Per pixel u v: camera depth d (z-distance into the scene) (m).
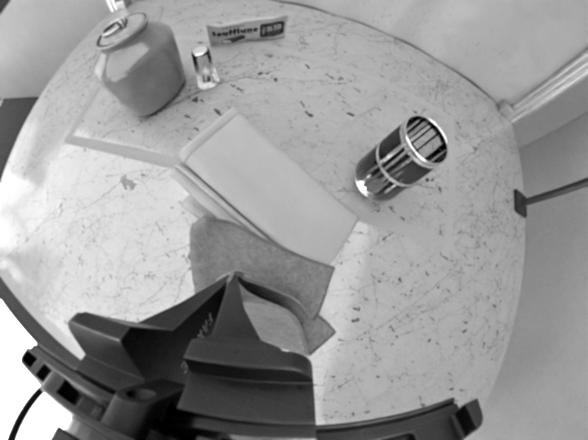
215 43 0.357
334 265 0.316
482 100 0.447
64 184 0.280
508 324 0.337
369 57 0.404
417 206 0.349
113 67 0.195
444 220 0.352
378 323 0.308
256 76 0.358
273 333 0.263
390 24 0.404
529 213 0.581
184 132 0.324
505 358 0.482
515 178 0.411
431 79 0.421
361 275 0.318
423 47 0.436
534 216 0.552
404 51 0.430
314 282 0.279
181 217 0.302
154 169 0.308
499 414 0.361
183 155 0.240
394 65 0.410
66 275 0.255
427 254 0.337
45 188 0.271
